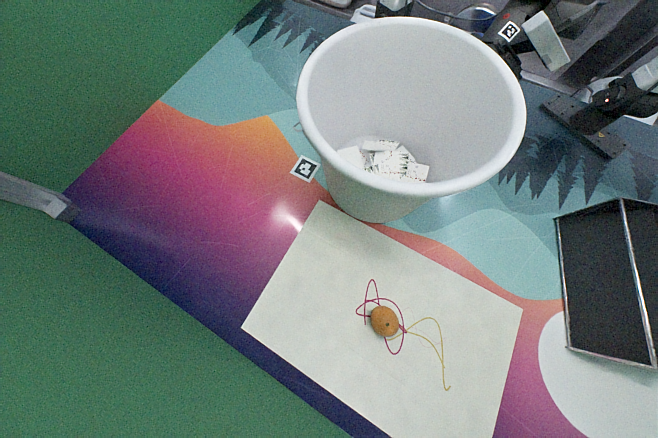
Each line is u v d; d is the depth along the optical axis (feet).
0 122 1.477
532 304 1.546
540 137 2.012
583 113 1.928
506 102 1.081
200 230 1.787
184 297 1.615
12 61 1.411
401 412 1.358
